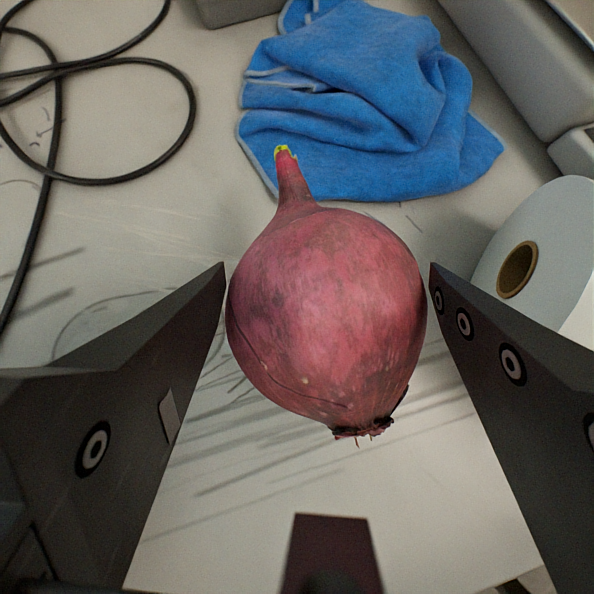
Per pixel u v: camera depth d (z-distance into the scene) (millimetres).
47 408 54
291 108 249
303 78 263
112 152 258
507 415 77
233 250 222
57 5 336
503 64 254
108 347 77
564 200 153
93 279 216
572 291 120
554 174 240
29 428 51
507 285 171
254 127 251
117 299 210
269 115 252
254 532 161
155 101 279
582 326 114
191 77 289
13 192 245
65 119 272
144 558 158
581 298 115
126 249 224
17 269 215
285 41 265
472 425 177
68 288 214
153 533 162
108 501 67
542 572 778
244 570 156
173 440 90
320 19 281
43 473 53
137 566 157
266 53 275
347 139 244
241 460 174
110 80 290
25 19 328
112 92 284
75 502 60
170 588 154
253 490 168
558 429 63
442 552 157
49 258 223
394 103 227
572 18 204
